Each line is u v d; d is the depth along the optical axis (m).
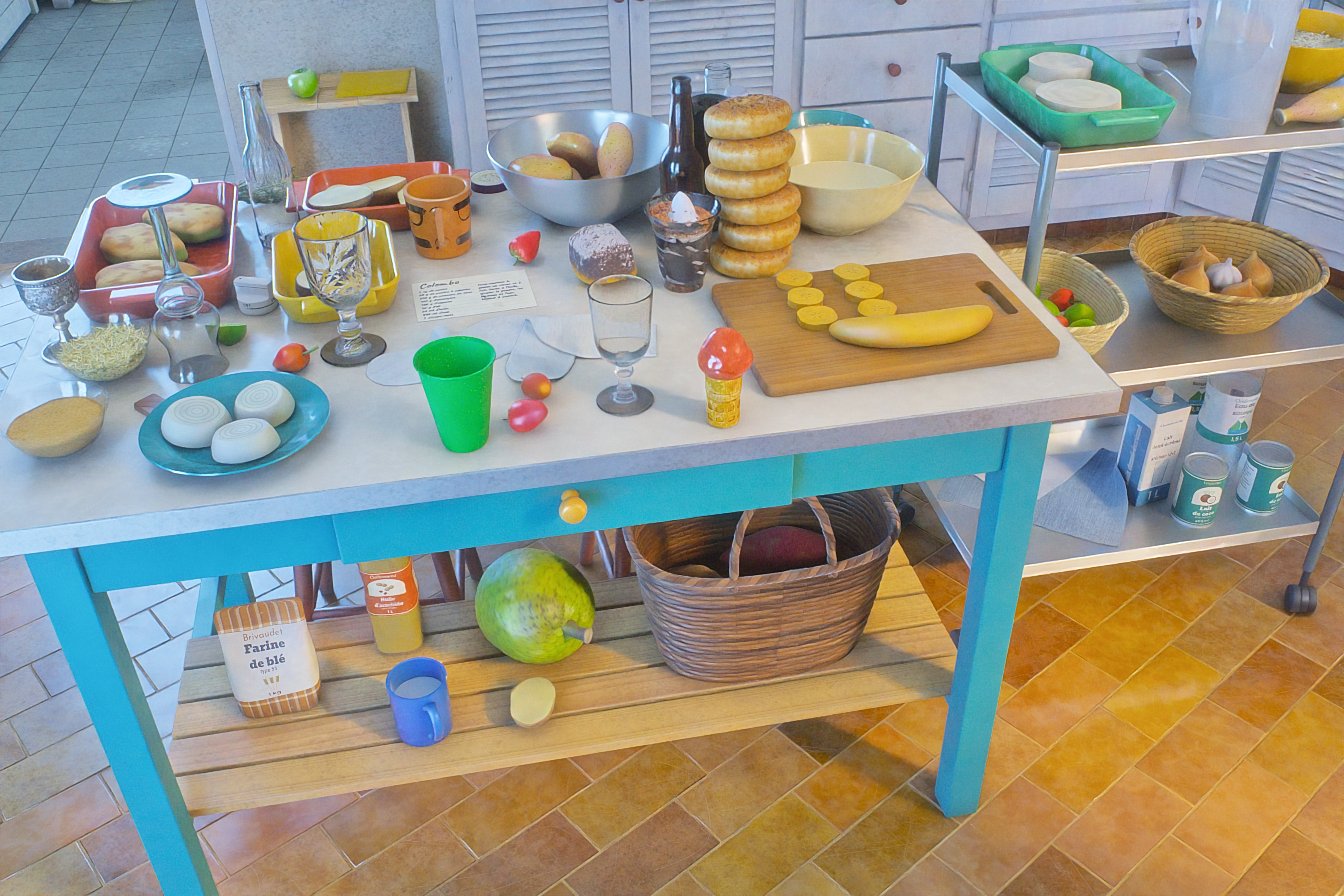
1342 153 3.054
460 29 2.819
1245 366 1.903
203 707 1.784
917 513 2.484
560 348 1.485
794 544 1.868
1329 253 3.193
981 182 3.300
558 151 1.803
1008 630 1.667
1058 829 1.860
